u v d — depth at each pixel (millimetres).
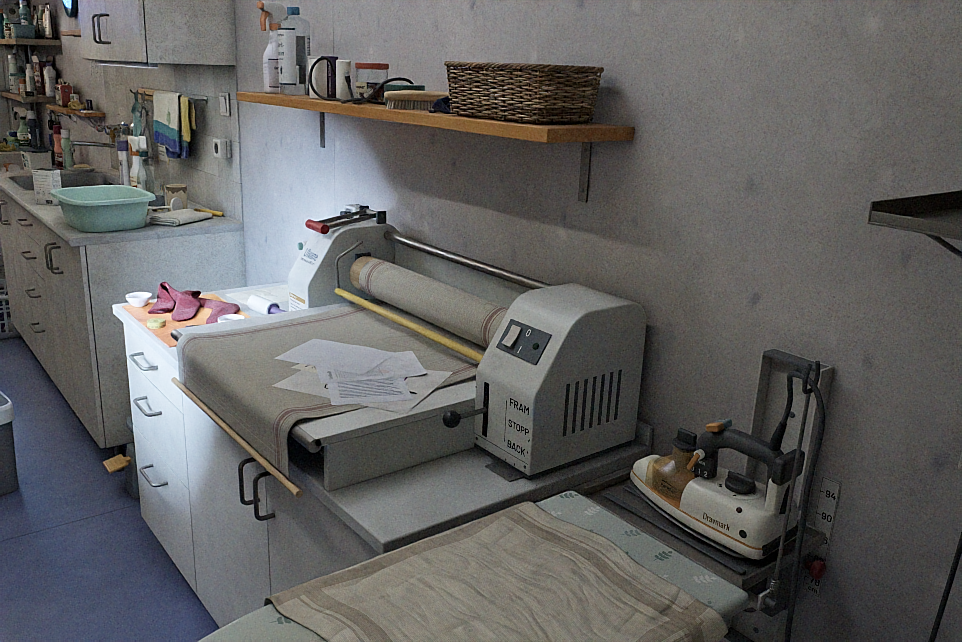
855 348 1250
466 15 1869
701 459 1210
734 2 1325
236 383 1562
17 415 3502
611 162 1587
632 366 1541
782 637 1420
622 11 1510
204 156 3293
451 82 1617
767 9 1281
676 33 1423
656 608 1015
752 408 1415
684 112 1435
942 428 1163
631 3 1491
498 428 1492
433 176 2066
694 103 1416
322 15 2389
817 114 1242
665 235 1509
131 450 2868
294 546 1604
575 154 1661
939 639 1211
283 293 2554
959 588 1177
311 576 1559
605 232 1627
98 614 2279
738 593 1058
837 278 1256
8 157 5107
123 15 2816
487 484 1435
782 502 1127
